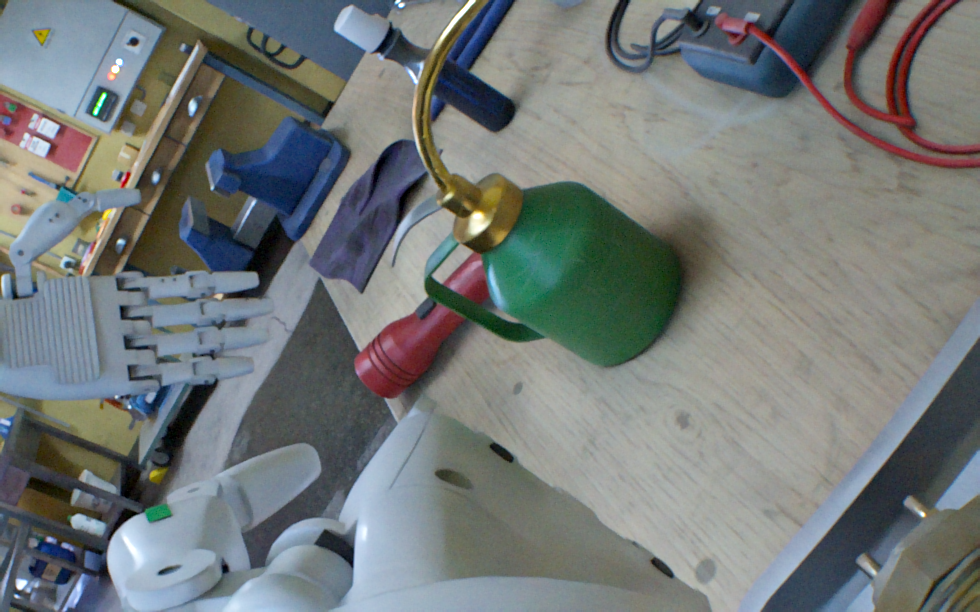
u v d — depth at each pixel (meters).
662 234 0.445
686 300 0.411
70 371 0.498
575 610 0.065
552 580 0.071
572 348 0.439
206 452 4.198
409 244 0.741
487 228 0.395
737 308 0.378
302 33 1.591
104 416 5.012
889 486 0.257
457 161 0.719
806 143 0.368
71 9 3.693
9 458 4.423
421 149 0.378
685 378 0.393
